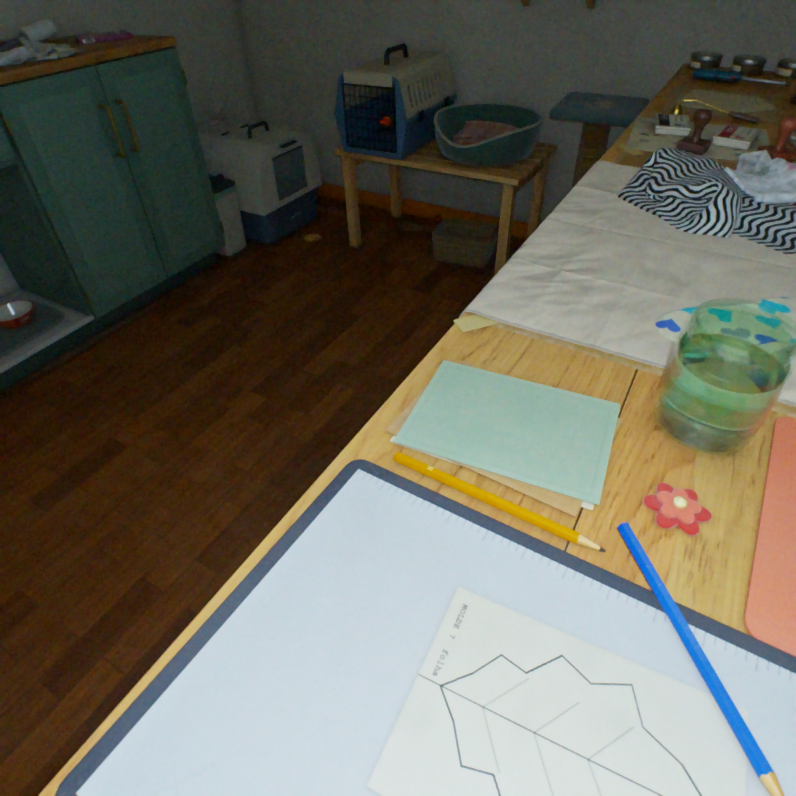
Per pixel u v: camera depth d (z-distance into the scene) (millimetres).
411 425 408
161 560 1178
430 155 1955
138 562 1175
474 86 2054
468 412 417
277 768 238
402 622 287
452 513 340
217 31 2312
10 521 1265
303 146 2274
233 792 231
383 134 2131
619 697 255
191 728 251
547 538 334
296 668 270
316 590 302
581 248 622
